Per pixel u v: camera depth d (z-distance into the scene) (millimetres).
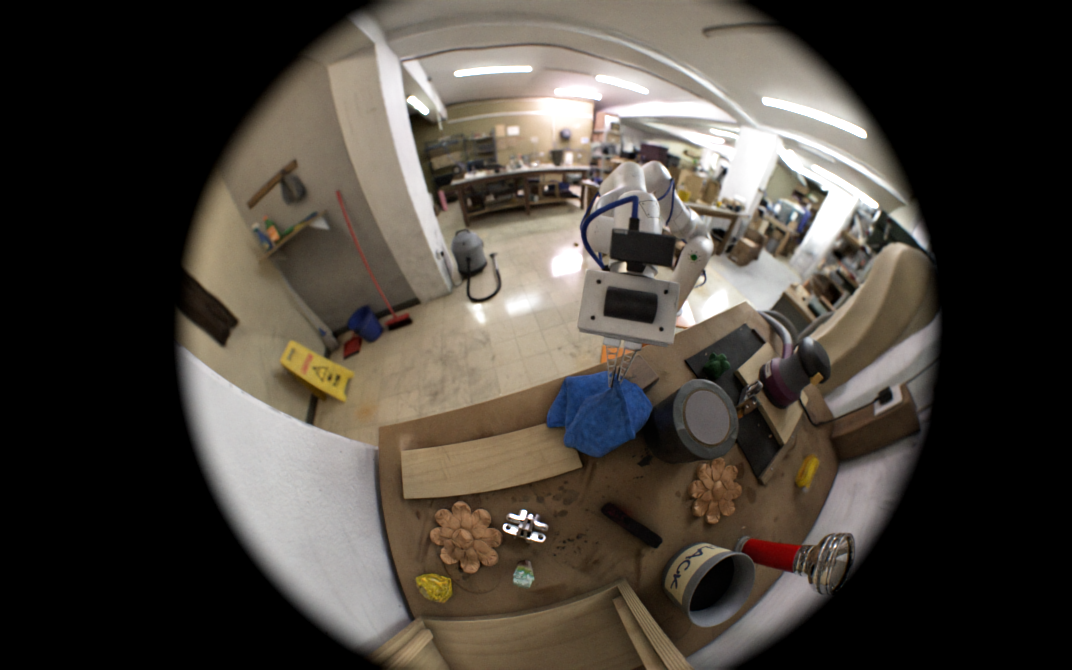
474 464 246
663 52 548
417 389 1157
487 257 2205
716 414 202
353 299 1299
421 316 1600
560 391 330
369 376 1186
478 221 3087
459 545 158
